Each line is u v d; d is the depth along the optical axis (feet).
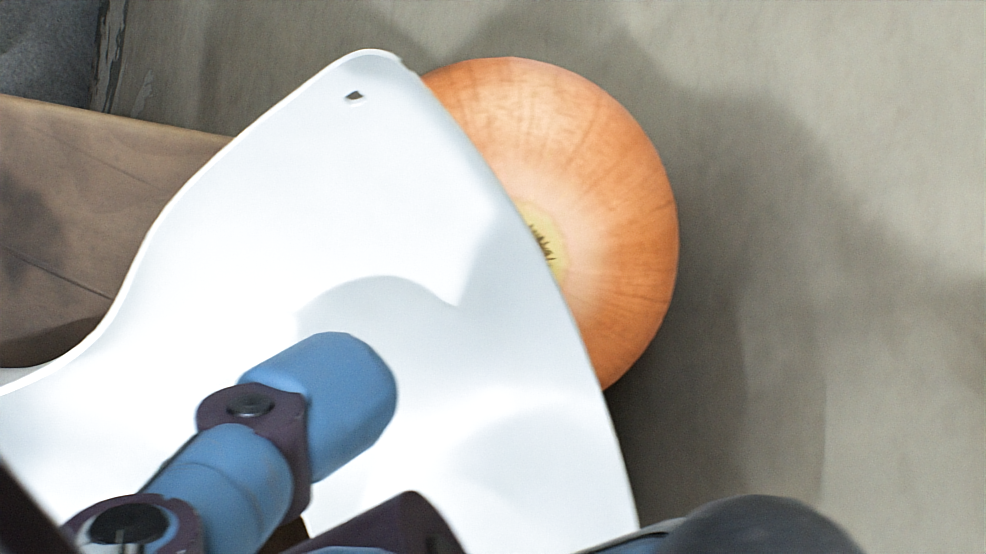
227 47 2.391
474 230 0.755
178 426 0.779
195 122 2.506
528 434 0.802
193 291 0.772
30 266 0.894
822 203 0.978
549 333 0.781
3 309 0.882
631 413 1.150
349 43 1.864
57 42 3.436
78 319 0.907
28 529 0.223
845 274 0.946
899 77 0.927
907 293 0.892
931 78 0.900
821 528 0.321
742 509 0.325
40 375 0.760
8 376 0.781
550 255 0.795
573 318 0.775
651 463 1.115
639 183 0.850
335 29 1.921
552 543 0.786
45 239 0.901
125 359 0.780
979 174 0.852
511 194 0.797
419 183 0.734
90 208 0.919
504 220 0.745
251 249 0.766
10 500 0.222
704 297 1.084
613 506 0.773
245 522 0.551
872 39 0.956
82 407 0.796
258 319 0.796
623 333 0.849
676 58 1.167
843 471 0.920
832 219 0.966
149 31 2.947
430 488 0.827
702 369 1.073
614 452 0.777
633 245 0.834
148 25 2.964
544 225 0.795
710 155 1.104
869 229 0.932
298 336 0.807
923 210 0.890
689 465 1.070
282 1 2.153
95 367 0.784
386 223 0.758
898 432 0.881
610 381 0.889
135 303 0.755
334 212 0.752
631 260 0.833
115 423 0.787
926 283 0.879
